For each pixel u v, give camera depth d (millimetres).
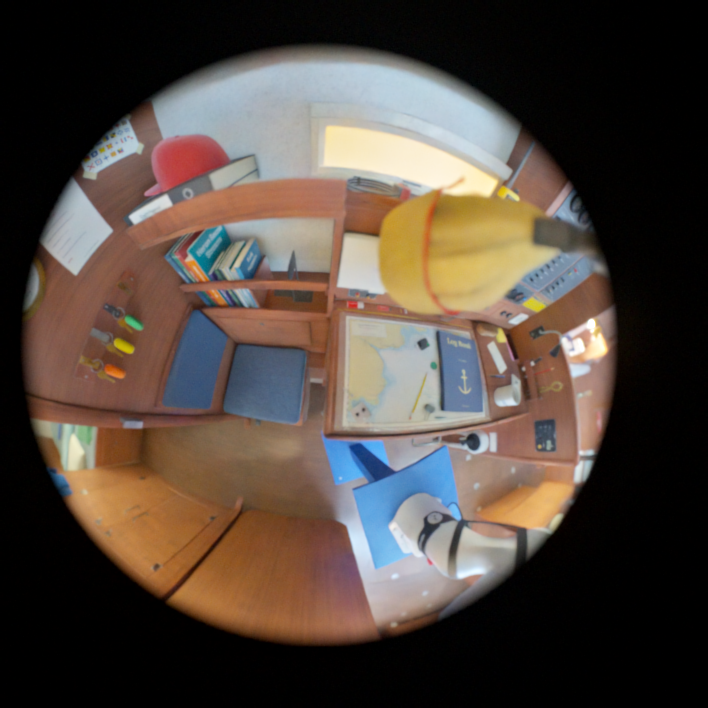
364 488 329
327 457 1039
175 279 413
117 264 199
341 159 274
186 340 469
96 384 171
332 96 127
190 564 225
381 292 438
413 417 416
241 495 887
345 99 132
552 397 267
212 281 430
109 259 173
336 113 156
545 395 305
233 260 415
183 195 178
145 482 651
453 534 135
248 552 425
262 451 1045
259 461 1013
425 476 329
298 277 653
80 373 128
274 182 179
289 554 468
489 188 209
